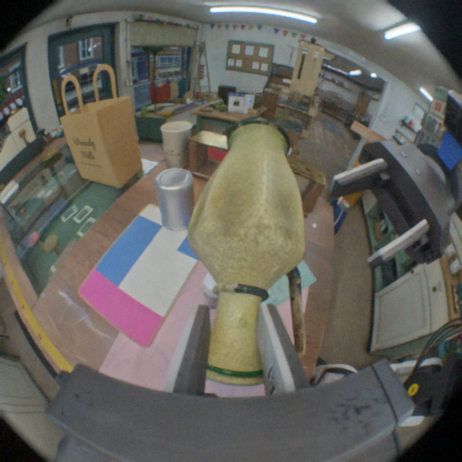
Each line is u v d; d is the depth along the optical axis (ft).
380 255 0.271
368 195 5.860
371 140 5.265
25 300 0.668
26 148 1.598
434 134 2.119
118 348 0.688
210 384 0.644
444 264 1.426
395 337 2.180
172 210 0.995
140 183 1.428
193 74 9.213
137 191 1.365
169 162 1.511
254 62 7.572
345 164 9.046
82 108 0.788
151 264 0.987
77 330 0.687
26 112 1.193
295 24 3.877
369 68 4.354
